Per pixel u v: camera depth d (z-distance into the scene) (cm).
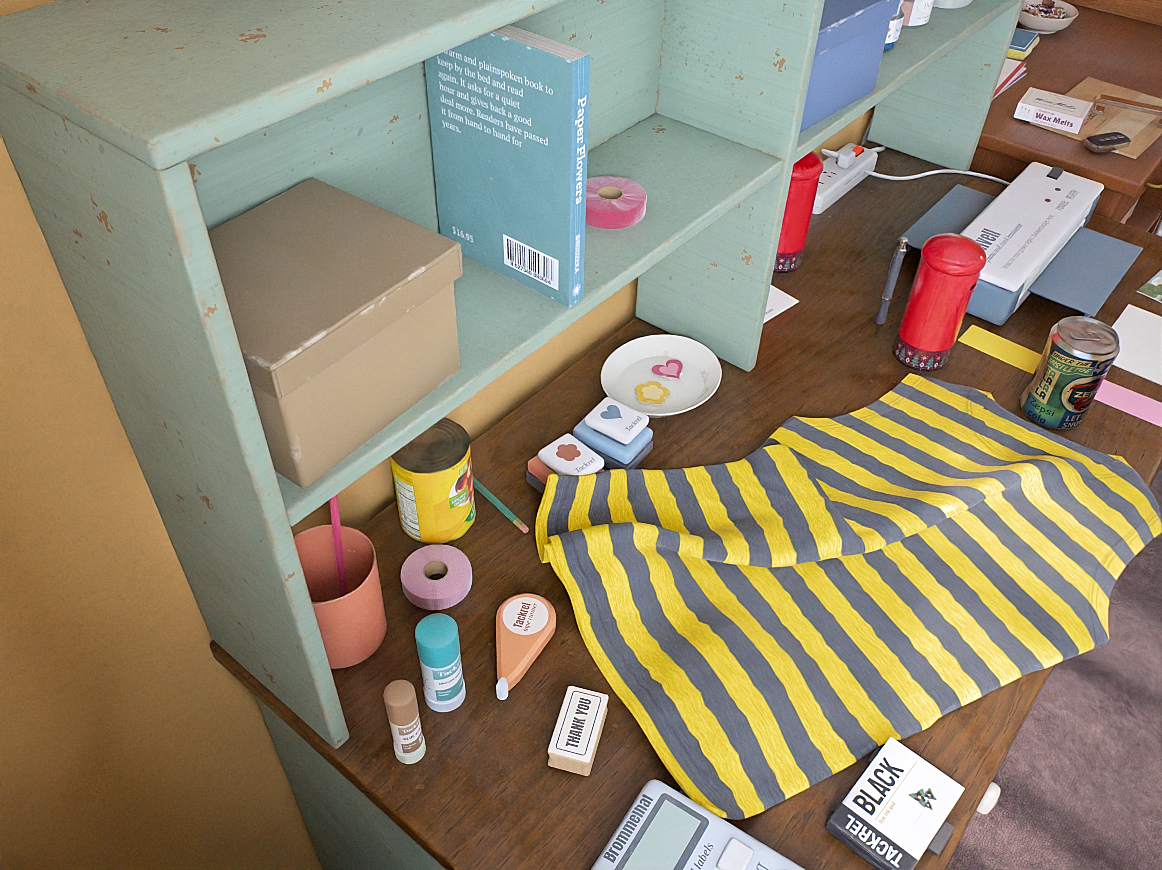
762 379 114.2
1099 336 103.5
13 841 83.2
